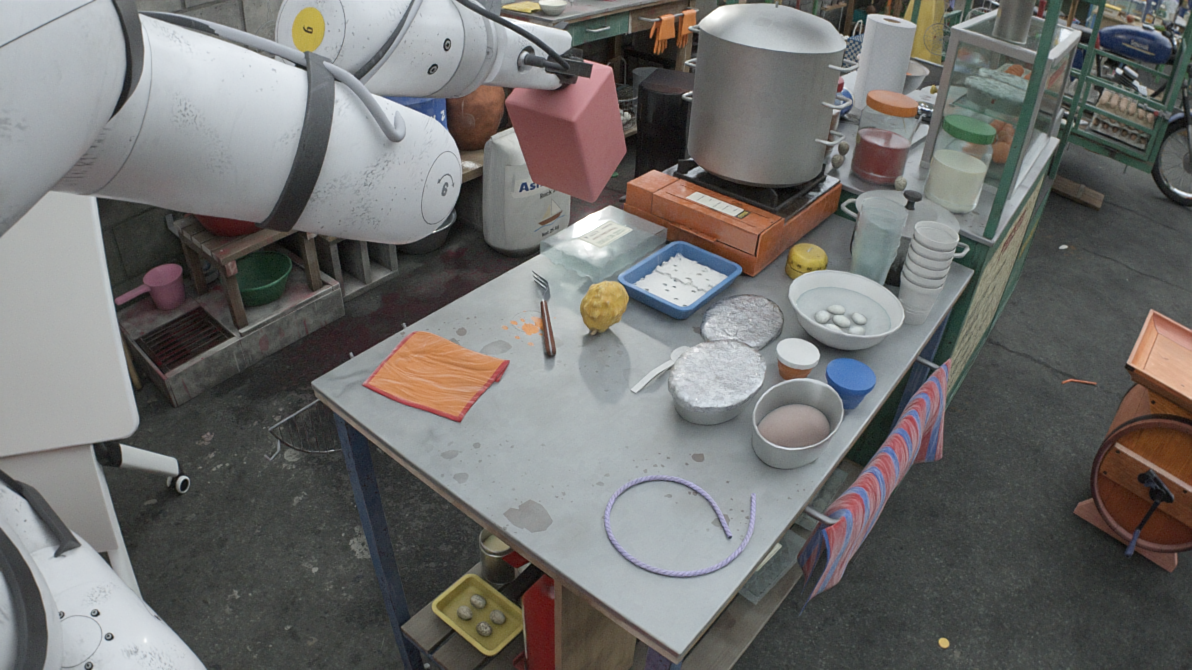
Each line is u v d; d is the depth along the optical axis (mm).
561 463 879
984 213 1367
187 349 2112
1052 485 1968
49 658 260
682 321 1122
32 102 166
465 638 1256
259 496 1811
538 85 551
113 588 353
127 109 256
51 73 169
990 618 1614
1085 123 3242
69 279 1160
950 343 1427
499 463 873
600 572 758
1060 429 2163
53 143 178
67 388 1198
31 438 1191
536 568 1001
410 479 1898
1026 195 1582
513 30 465
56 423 1203
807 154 1239
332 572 1650
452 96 517
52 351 1175
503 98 2785
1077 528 1836
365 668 1462
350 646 1501
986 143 1263
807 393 966
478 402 956
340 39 377
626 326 1104
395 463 1940
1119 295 2869
